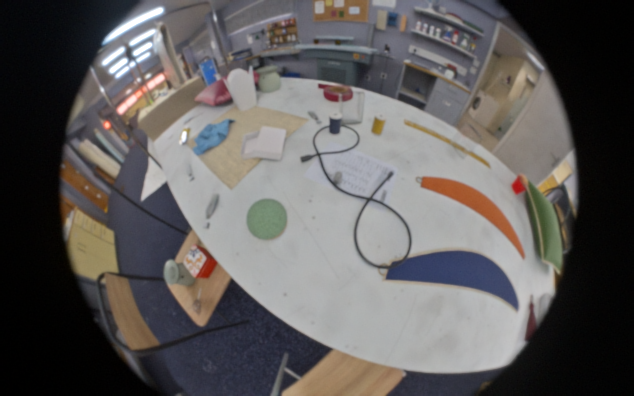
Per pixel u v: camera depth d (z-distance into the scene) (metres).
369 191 0.273
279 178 0.296
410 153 0.333
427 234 0.219
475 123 2.192
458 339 0.094
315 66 2.109
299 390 0.198
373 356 0.117
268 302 0.172
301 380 0.229
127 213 1.032
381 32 1.168
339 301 0.174
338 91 0.460
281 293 0.181
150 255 0.795
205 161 0.337
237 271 0.196
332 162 0.315
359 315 0.159
